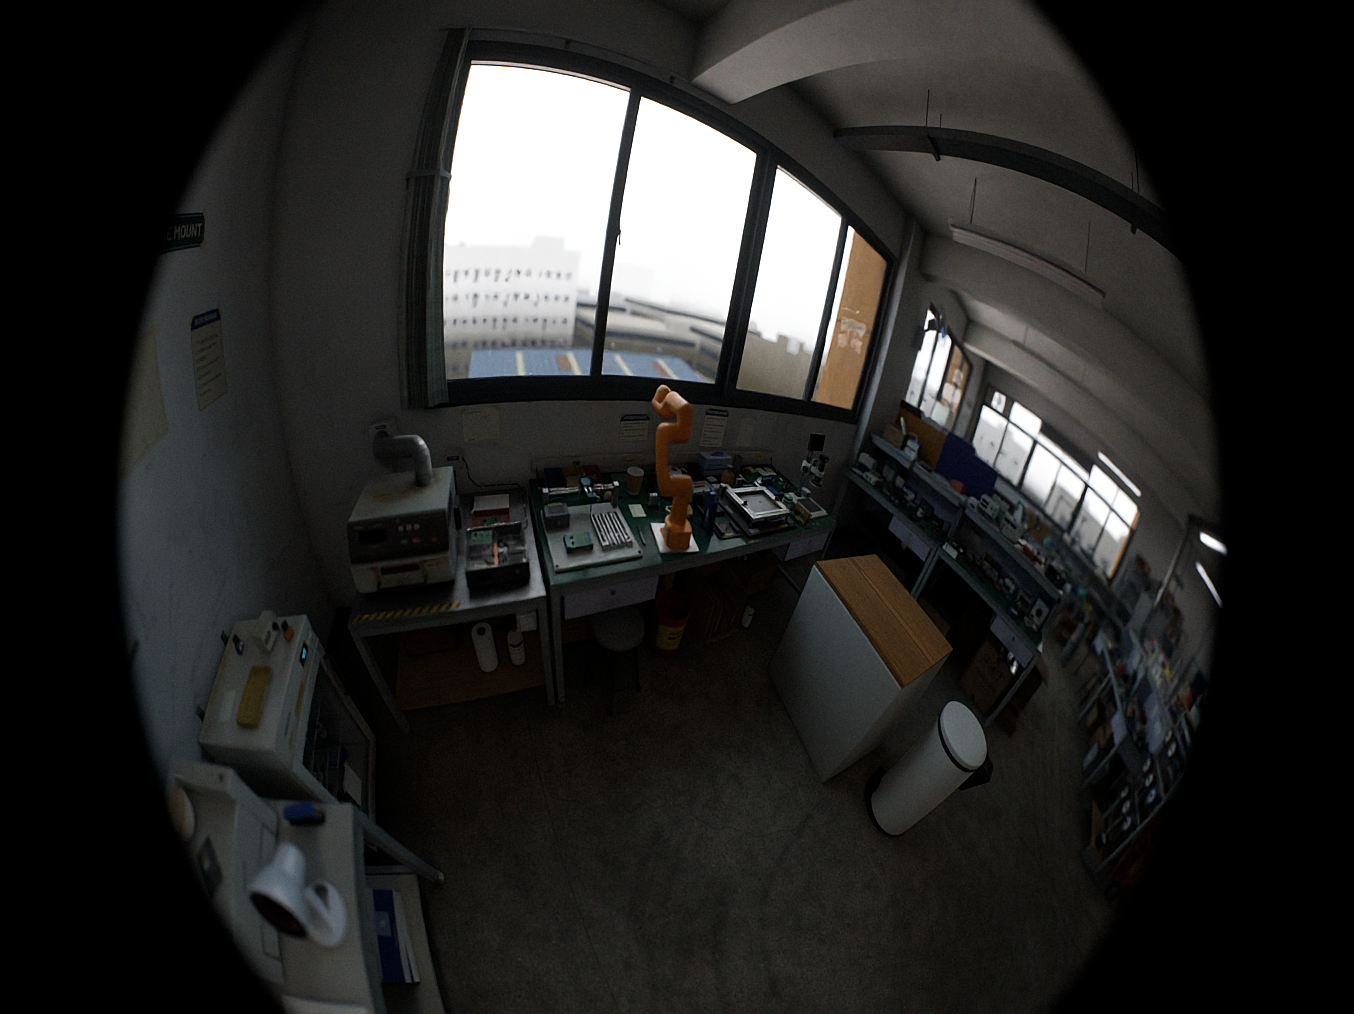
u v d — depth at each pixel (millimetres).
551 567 1362
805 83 1203
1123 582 2270
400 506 1055
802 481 2339
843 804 1448
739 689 2001
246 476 619
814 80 1140
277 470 873
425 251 997
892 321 2681
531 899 921
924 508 2673
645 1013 649
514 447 1733
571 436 1879
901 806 1211
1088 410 2069
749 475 2512
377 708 1259
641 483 1937
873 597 1604
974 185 1105
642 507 1862
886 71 781
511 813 1179
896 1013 495
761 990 736
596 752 1532
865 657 1375
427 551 1078
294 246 608
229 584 478
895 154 1453
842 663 1516
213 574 384
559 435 1839
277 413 842
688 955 863
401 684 1269
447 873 863
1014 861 878
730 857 1225
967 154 770
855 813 1401
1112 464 2166
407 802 1005
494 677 1501
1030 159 449
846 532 3938
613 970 774
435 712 1402
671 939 912
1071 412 2403
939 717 1179
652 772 1513
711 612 2138
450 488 1260
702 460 2314
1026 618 1677
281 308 685
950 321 3497
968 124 727
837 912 988
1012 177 786
